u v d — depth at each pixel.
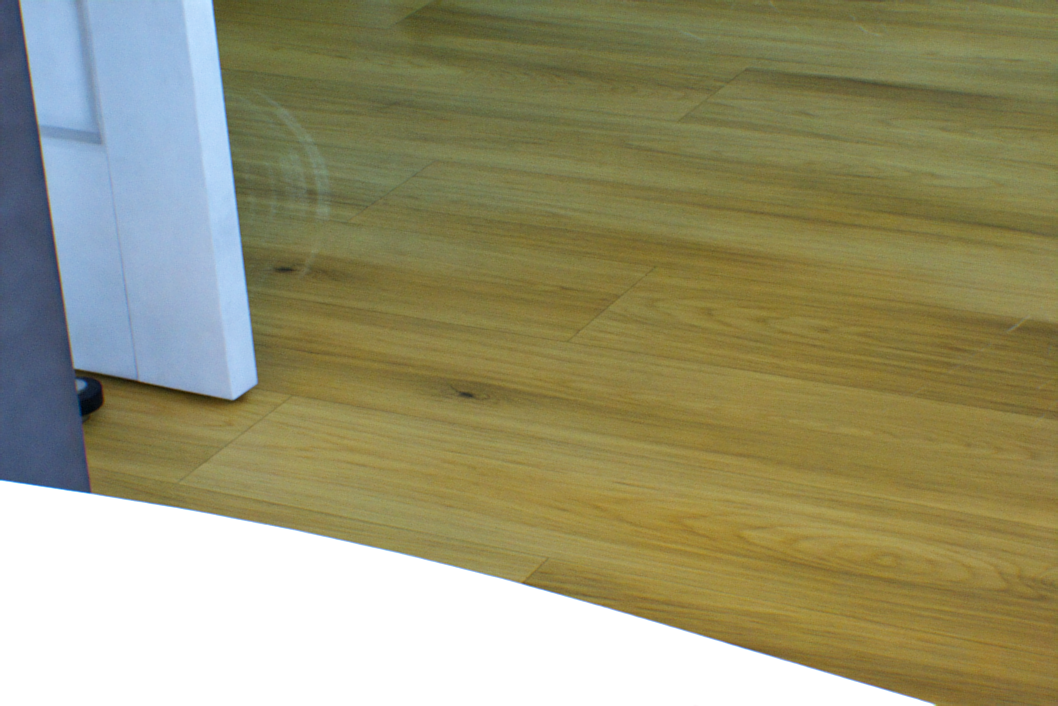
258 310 2.946
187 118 2.626
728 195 3.134
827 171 3.176
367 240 3.094
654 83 3.474
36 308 1.090
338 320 2.909
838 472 2.534
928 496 2.482
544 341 2.827
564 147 3.302
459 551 2.454
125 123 2.667
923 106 3.337
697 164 3.224
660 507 2.499
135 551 0.523
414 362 2.805
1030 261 2.916
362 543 2.480
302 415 2.716
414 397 2.734
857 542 2.418
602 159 3.259
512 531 2.480
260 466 2.627
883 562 2.384
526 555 2.439
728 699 0.463
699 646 0.478
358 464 2.616
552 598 0.496
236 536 0.525
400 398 2.734
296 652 0.511
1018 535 2.409
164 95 2.630
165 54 2.611
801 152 3.234
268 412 2.728
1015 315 2.802
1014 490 2.480
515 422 2.670
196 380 2.746
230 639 0.518
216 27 3.792
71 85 2.694
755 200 3.116
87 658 0.536
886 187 3.122
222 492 2.585
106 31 2.636
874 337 2.780
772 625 2.306
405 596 0.501
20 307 1.086
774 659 0.473
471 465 2.598
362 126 3.413
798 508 2.479
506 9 3.772
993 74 3.416
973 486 2.492
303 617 0.507
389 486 2.572
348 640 0.504
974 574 2.355
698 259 2.982
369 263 3.036
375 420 2.695
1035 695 2.184
